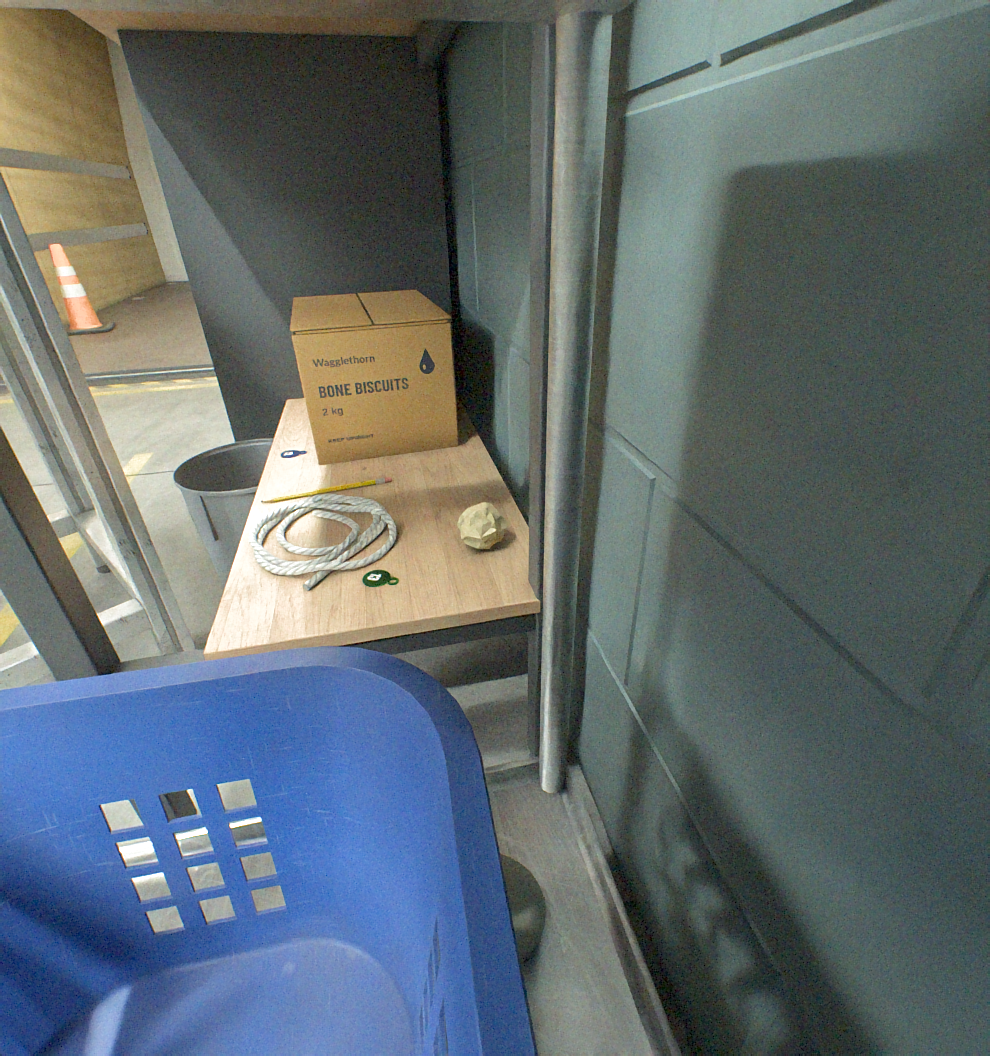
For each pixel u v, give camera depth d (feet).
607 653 1.803
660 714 1.464
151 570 2.528
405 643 1.797
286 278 3.363
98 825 1.131
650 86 1.120
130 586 2.717
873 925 0.825
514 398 2.576
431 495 2.461
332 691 1.104
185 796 2.020
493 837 0.787
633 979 1.269
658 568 1.359
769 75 0.802
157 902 1.228
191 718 1.083
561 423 1.076
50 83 11.893
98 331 10.605
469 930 0.688
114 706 1.046
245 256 3.261
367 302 3.021
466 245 3.216
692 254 1.047
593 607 1.878
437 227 3.404
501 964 0.656
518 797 1.668
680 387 1.152
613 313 1.418
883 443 0.701
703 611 1.180
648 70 1.111
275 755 1.148
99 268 13.257
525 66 1.818
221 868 1.227
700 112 0.966
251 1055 1.167
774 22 0.779
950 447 0.618
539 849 1.534
